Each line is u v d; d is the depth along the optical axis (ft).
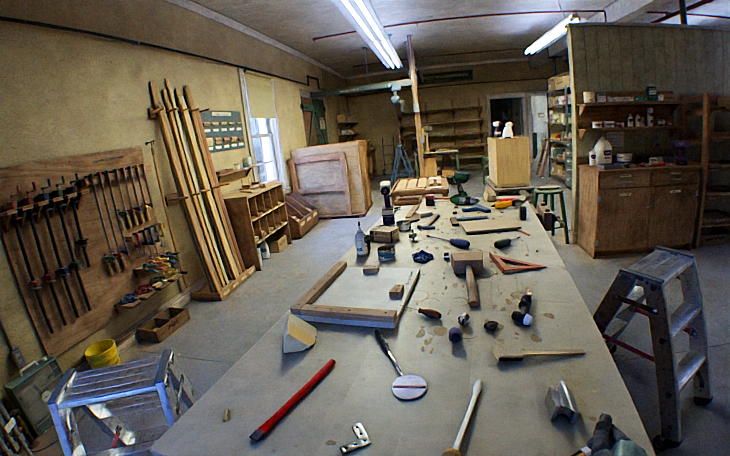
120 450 3.077
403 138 33.683
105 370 3.428
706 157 8.930
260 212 13.839
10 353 5.090
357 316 3.448
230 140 14.099
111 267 8.004
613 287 4.524
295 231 16.718
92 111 7.565
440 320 3.387
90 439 5.058
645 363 5.561
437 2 14.957
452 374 2.587
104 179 7.657
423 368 2.710
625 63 10.082
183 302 10.665
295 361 2.980
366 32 13.238
